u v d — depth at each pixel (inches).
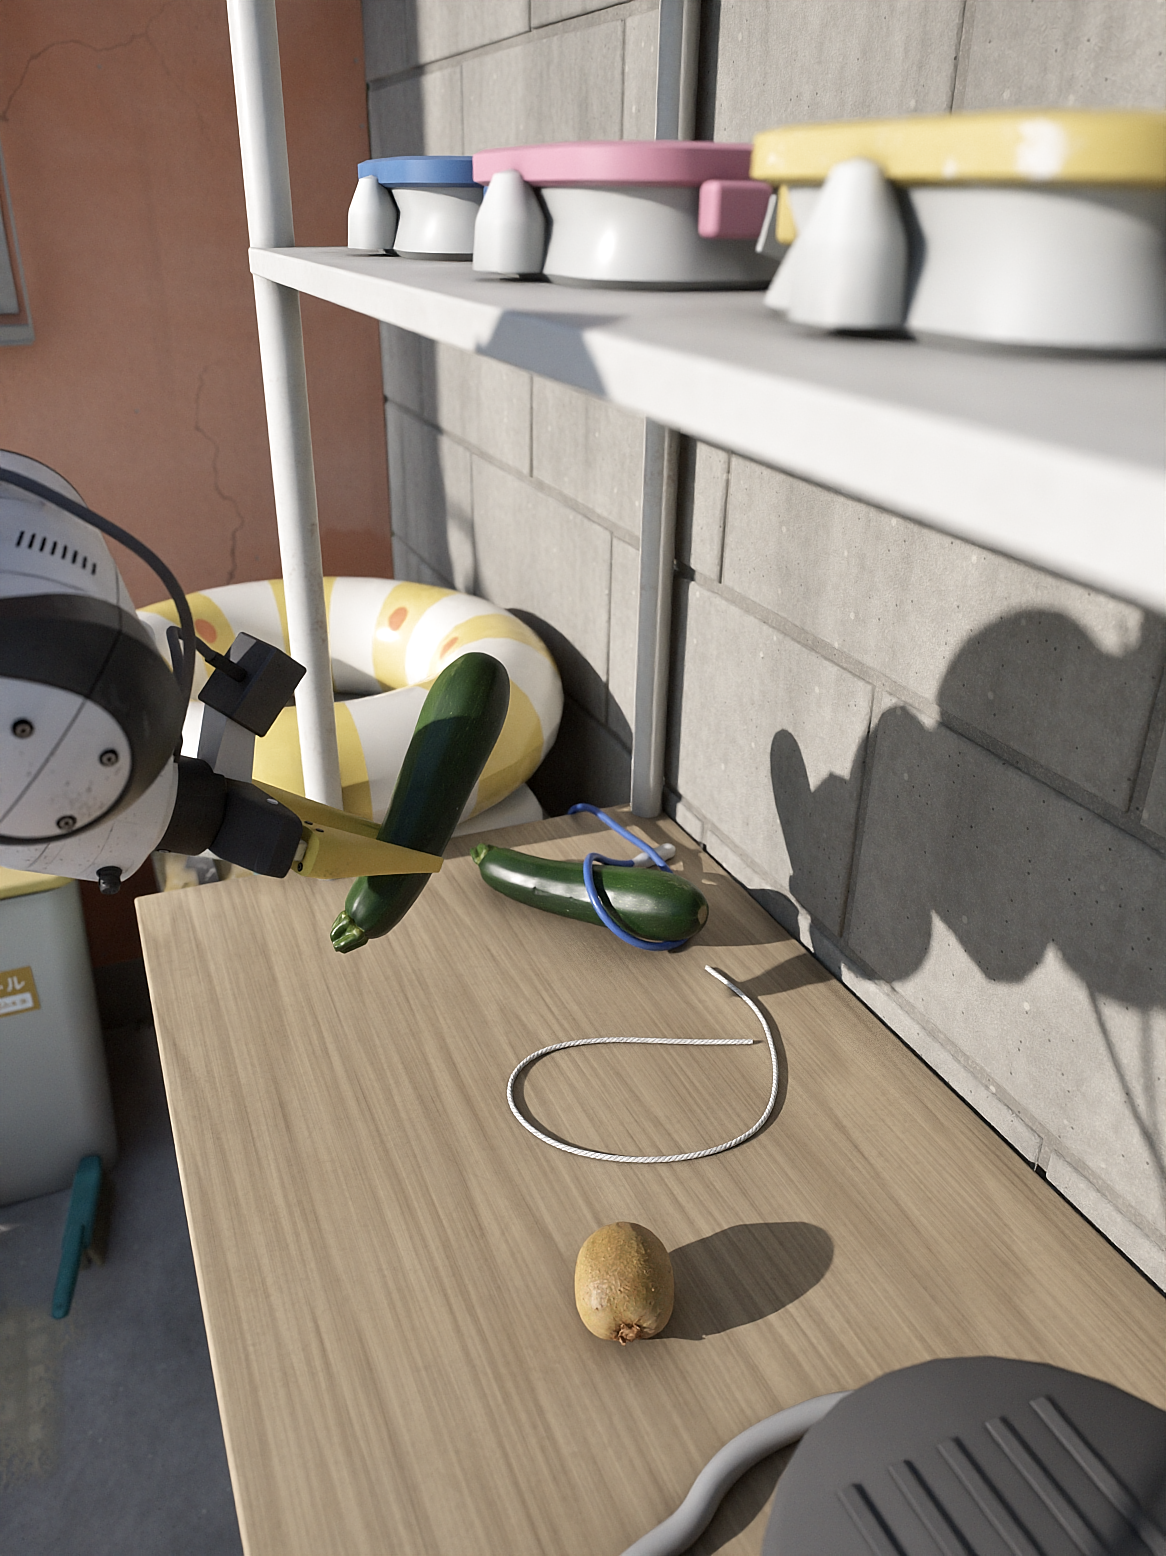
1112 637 21.78
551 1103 27.74
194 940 33.58
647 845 37.39
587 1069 28.84
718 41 30.25
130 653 15.85
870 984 31.20
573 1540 18.65
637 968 32.64
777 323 12.52
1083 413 7.46
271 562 68.85
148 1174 66.18
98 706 15.46
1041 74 20.98
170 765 21.43
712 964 32.85
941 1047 28.86
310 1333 22.03
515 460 49.30
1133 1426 15.59
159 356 61.91
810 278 10.92
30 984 58.26
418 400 60.98
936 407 7.58
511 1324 22.27
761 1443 19.69
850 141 10.87
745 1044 29.76
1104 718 22.28
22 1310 57.92
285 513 31.47
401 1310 22.52
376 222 24.45
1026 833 24.72
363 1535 18.68
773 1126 27.14
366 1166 25.87
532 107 41.71
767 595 32.65
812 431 8.36
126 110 56.74
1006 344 10.06
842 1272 23.44
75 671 15.18
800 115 27.64
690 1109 27.62
